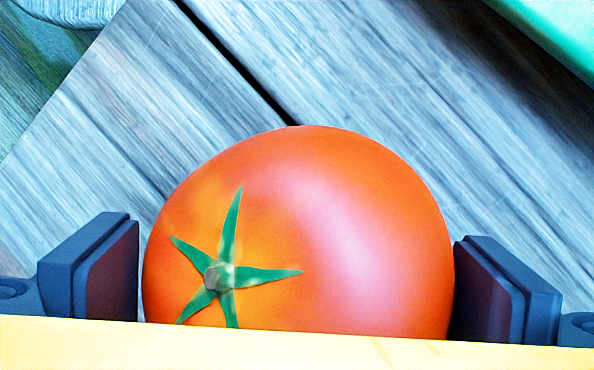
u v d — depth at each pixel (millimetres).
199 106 168
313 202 111
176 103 169
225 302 116
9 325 61
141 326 64
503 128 147
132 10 168
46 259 97
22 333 59
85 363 51
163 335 61
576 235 147
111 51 172
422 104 151
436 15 146
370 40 152
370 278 108
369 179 115
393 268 110
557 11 124
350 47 153
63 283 96
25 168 188
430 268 114
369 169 117
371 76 153
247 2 158
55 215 188
